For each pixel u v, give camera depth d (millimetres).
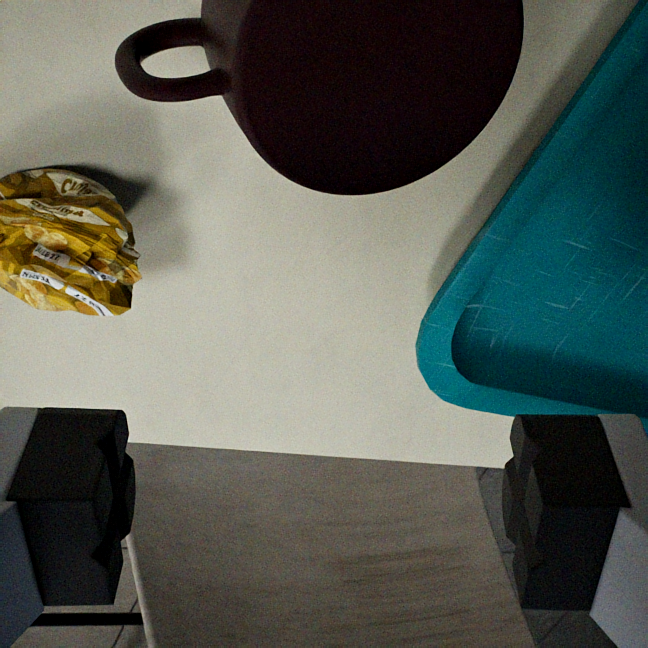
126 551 1680
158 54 297
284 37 224
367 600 847
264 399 419
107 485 105
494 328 430
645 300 452
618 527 100
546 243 404
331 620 815
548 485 102
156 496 802
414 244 386
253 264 366
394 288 399
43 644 1789
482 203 382
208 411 413
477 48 242
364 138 250
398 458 480
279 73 229
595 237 411
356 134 248
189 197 336
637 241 422
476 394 429
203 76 239
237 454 886
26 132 300
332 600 832
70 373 373
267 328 391
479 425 483
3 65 284
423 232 383
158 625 710
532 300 426
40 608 108
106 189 311
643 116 373
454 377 416
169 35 261
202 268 359
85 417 110
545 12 332
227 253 358
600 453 106
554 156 348
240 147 329
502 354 438
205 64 304
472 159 366
